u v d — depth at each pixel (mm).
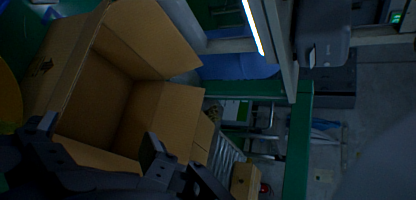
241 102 2350
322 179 3941
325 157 4063
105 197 59
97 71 700
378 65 4363
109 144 751
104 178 110
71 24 542
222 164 1614
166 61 699
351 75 3999
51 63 510
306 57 615
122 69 769
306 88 1050
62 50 514
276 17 458
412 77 4069
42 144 107
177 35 621
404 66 4189
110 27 569
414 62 4155
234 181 1747
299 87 1064
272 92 1110
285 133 4212
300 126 992
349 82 3947
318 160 4084
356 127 4074
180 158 692
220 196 132
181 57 694
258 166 4422
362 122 4071
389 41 715
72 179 88
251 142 4651
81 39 475
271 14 454
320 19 561
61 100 380
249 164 1758
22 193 84
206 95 1288
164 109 744
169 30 603
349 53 4169
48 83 485
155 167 125
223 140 1602
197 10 2820
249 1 457
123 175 118
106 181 109
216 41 941
